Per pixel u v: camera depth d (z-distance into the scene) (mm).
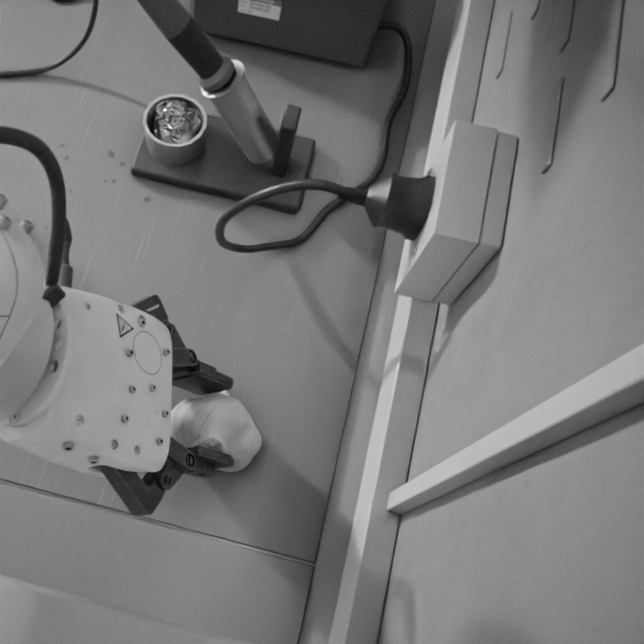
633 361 198
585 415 224
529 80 404
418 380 457
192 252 588
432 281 420
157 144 576
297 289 579
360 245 592
